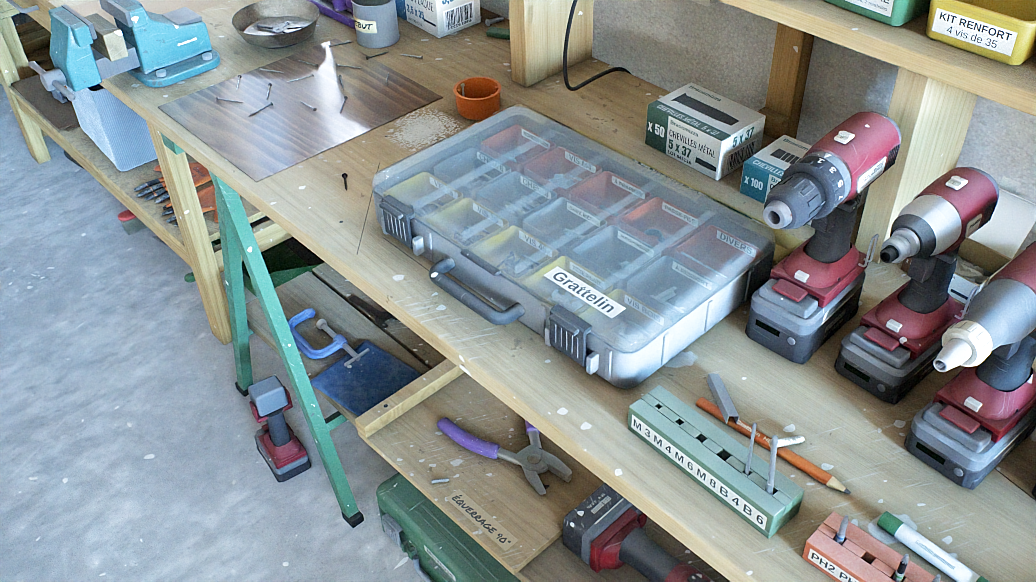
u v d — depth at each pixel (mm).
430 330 1111
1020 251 1196
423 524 1789
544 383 1041
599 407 1012
